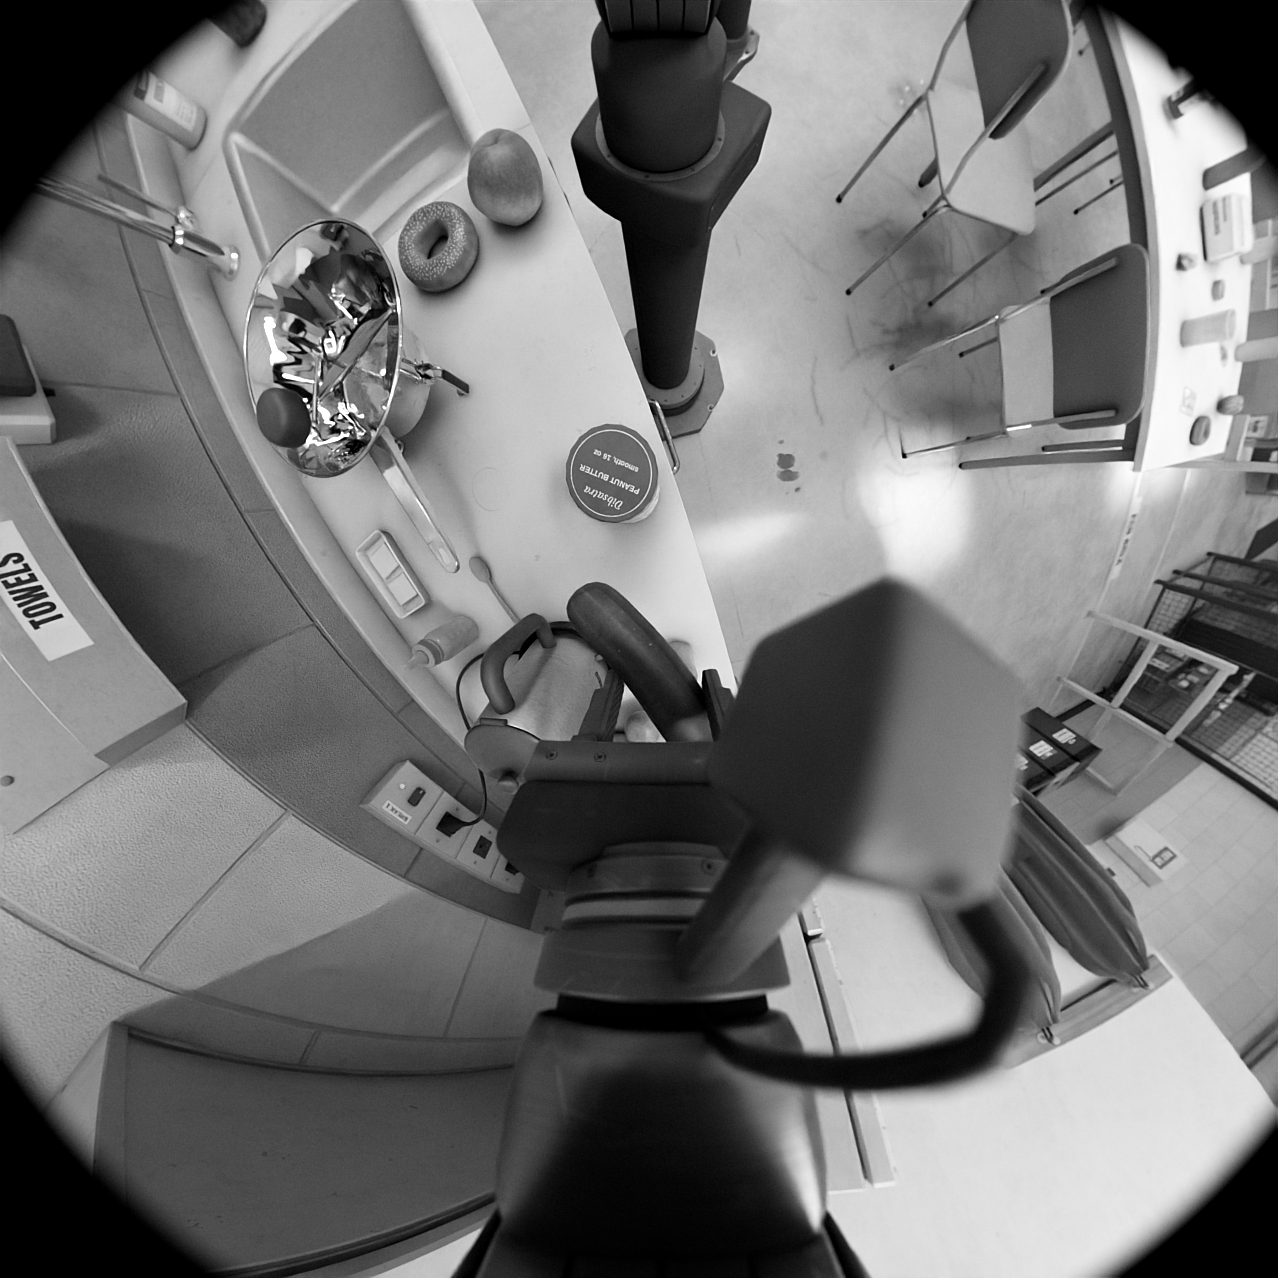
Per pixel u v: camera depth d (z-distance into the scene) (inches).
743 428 36.36
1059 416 13.81
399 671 15.37
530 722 9.59
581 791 3.24
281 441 4.07
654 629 6.71
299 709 9.47
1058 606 48.49
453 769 17.66
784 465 38.91
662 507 12.51
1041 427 18.86
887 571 47.29
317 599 11.42
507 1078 7.92
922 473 37.38
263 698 7.97
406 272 5.61
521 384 9.47
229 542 7.10
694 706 6.60
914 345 26.94
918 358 27.88
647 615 15.49
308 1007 4.48
